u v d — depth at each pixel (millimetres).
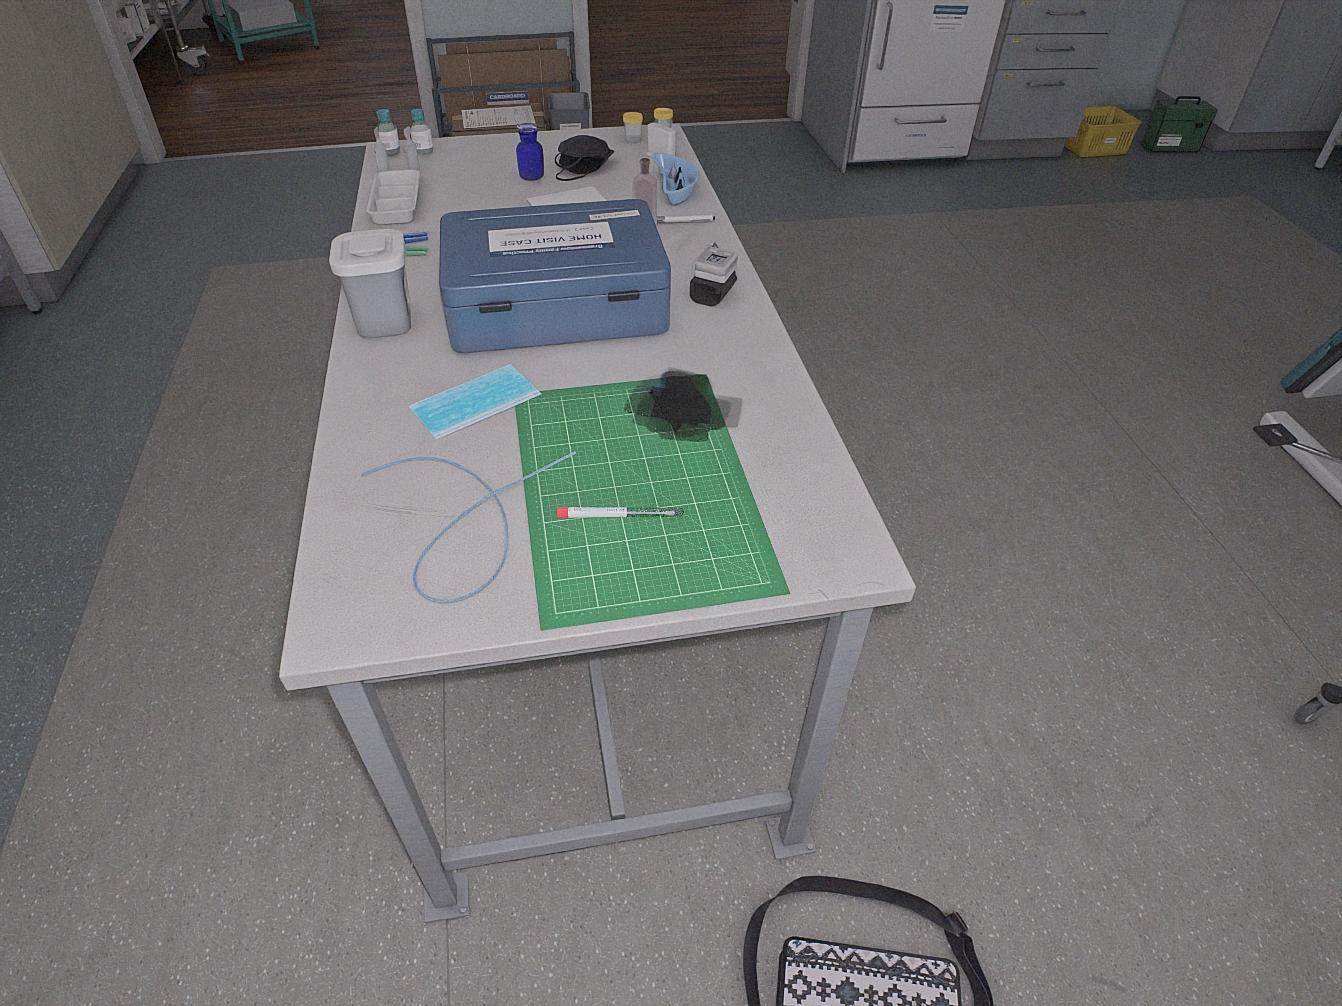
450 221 1437
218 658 1893
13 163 2625
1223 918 1529
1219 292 3149
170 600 2006
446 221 1436
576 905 1534
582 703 1837
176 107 4262
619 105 4331
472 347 1362
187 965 1437
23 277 2794
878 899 1542
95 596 2008
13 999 1382
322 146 3905
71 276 3044
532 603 1016
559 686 1866
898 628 1998
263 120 4136
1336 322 3027
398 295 1358
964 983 1450
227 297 2965
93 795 1652
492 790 1689
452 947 1476
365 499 1134
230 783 1682
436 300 1488
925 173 3823
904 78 3540
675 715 1821
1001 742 1788
